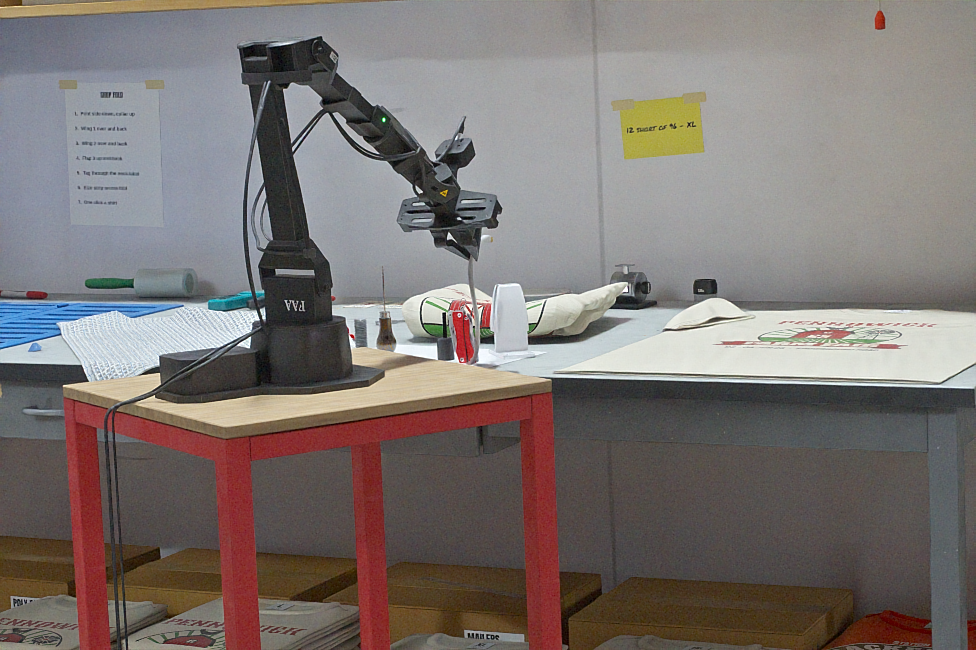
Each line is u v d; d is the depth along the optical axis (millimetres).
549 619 3128
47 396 3791
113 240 4721
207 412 2949
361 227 4486
